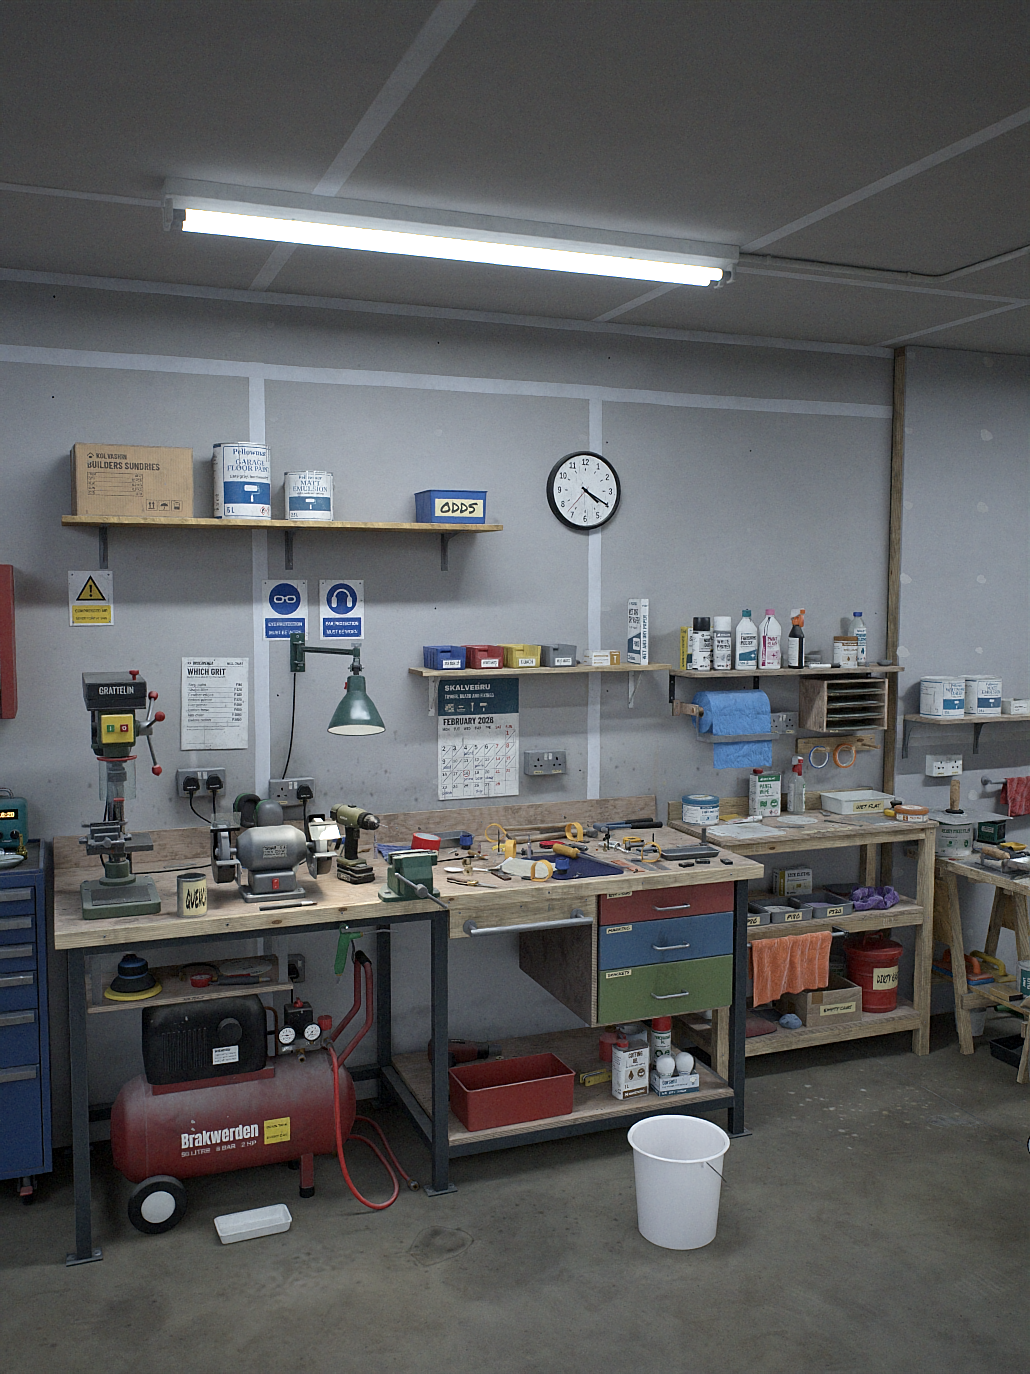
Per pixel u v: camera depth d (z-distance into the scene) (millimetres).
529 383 4166
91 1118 3733
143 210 2989
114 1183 3554
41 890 3304
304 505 3724
